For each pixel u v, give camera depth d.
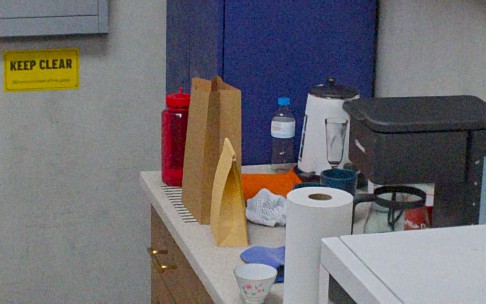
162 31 3.784
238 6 3.071
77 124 3.791
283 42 3.125
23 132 3.754
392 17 3.099
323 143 2.970
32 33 3.588
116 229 3.910
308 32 3.134
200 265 2.517
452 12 2.761
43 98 3.743
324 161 2.976
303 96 3.175
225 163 2.624
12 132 3.745
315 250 2.162
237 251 2.590
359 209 2.859
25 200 3.811
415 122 2.296
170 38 3.604
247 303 2.334
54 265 3.889
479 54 2.643
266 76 3.137
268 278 2.303
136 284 3.976
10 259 3.848
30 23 3.579
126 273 3.957
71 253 3.893
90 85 3.770
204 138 2.691
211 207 2.707
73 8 3.600
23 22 3.573
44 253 3.871
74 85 3.756
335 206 2.147
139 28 3.763
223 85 2.771
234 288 2.402
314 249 2.162
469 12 2.678
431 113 2.351
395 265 1.973
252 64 3.119
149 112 3.839
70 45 3.723
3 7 3.547
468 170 2.350
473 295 1.860
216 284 2.419
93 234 3.895
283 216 2.721
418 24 2.947
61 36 3.709
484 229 2.140
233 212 2.613
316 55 3.156
